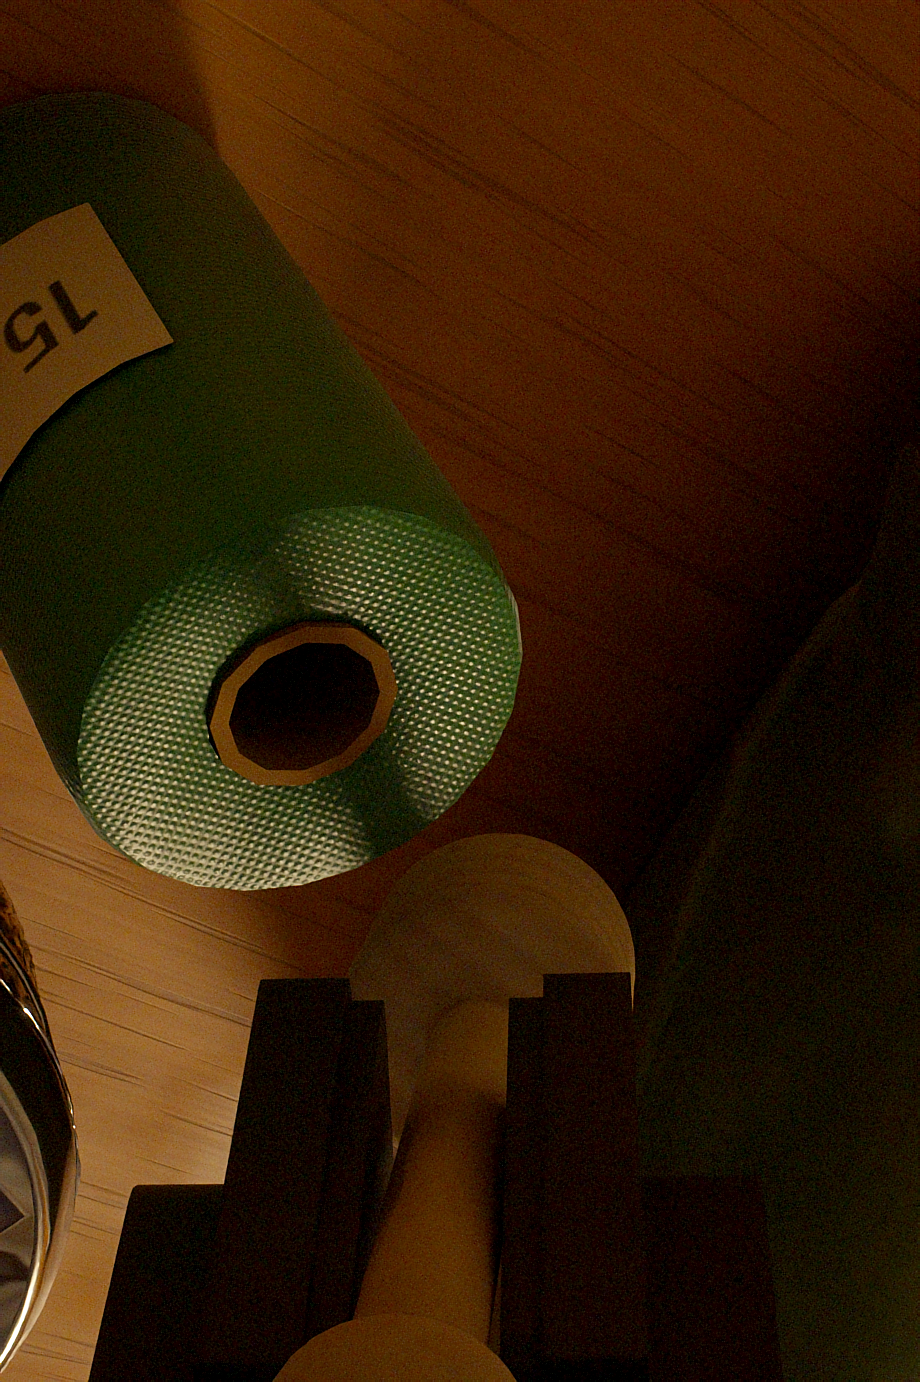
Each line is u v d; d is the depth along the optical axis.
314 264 0.241
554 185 0.245
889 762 0.245
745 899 0.259
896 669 0.245
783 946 0.255
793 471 0.273
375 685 0.190
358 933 0.286
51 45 0.221
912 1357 0.257
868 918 0.248
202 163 0.218
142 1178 0.295
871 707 0.248
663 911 0.267
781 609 0.282
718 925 0.261
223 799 0.190
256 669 0.185
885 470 0.277
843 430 0.272
